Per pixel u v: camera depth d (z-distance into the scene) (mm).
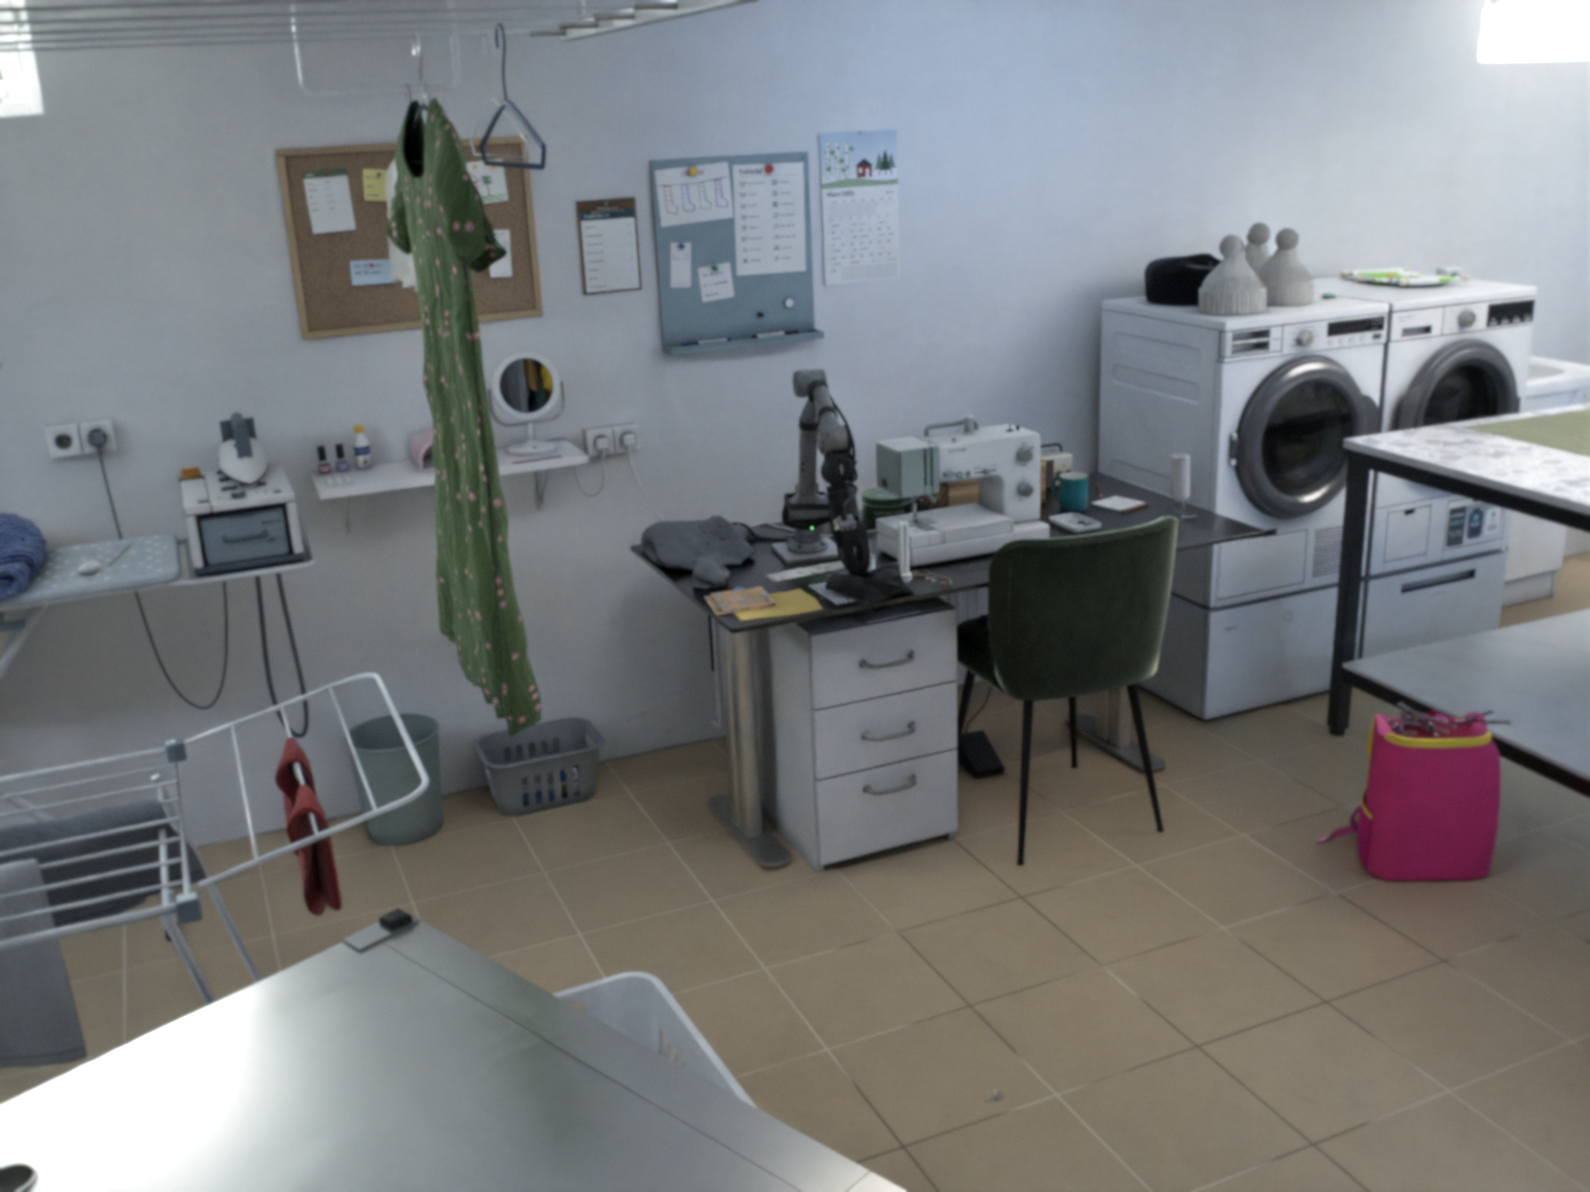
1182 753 4239
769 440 4279
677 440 4165
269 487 3376
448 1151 1408
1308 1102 2755
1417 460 3816
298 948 3427
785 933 3408
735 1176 1360
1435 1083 2789
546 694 4219
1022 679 3542
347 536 3862
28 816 3735
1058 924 3393
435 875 3737
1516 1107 2709
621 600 4232
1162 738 4343
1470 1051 2875
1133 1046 2945
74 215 3402
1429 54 4853
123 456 3591
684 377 4121
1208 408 4163
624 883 3660
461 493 2379
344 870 3781
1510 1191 2503
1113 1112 2755
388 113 3617
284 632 3870
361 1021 1620
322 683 3948
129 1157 1415
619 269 3952
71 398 3508
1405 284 4566
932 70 4162
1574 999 3020
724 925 3453
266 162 3537
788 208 4091
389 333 3766
